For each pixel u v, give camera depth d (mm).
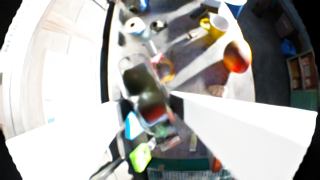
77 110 327
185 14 421
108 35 550
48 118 188
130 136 245
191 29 414
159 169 509
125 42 532
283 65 655
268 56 804
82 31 341
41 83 175
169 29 449
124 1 548
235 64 272
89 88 410
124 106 63
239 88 344
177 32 436
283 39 548
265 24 736
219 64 376
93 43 432
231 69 301
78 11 289
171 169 495
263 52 841
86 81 392
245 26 925
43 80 183
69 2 211
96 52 466
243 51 244
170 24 447
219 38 345
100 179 231
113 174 414
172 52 443
